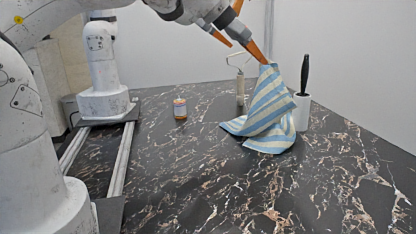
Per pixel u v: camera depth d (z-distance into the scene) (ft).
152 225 1.251
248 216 1.283
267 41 3.707
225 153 1.870
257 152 1.865
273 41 3.684
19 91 0.736
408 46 1.694
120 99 2.391
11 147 0.743
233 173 1.634
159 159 1.827
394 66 1.813
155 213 1.327
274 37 3.637
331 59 2.478
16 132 0.746
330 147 1.889
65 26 7.157
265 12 3.622
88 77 7.809
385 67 1.888
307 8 2.769
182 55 3.609
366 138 1.996
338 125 2.238
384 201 1.342
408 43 1.692
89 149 2.004
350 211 1.285
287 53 3.321
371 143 1.919
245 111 2.641
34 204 0.829
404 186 1.447
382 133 1.981
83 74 7.745
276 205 1.348
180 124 2.395
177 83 3.746
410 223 1.199
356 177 1.542
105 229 1.133
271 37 3.697
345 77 2.316
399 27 1.742
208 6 1.660
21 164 0.774
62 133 6.913
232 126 2.272
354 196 1.387
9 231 0.816
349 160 1.717
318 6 2.579
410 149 1.764
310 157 1.772
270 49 3.763
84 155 1.918
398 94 1.808
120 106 2.406
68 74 7.653
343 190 1.436
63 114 7.115
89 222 0.998
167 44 3.507
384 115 1.945
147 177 1.628
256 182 1.538
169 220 1.278
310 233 1.169
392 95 1.856
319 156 1.780
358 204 1.329
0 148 0.724
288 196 1.410
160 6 1.492
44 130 0.853
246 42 1.817
